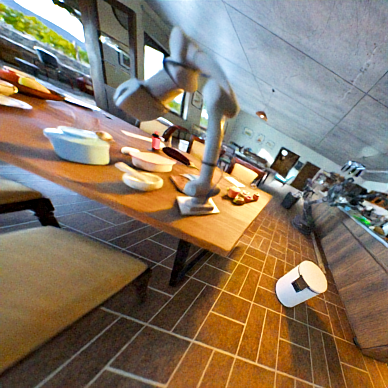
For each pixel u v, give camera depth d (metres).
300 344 0.764
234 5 1.432
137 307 0.588
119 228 0.856
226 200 0.651
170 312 0.624
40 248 0.351
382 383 0.788
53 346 0.426
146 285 0.504
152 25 2.345
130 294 0.614
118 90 0.345
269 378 0.589
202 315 0.670
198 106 4.082
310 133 4.149
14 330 0.243
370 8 0.936
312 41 1.369
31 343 0.246
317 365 0.714
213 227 0.431
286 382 0.603
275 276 1.123
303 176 7.023
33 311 0.267
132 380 0.438
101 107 2.487
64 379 0.391
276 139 6.316
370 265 1.113
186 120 3.977
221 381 0.521
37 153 0.356
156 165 0.544
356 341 0.922
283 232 1.924
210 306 0.719
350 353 0.854
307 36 1.347
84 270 0.354
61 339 0.442
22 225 0.646
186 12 1.903
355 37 1.145
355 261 1.270
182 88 0.374
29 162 0.321
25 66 2.753
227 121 5.708
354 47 1.223
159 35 2.489
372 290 0.980
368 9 0.946
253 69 2.405
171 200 0.450
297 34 1.380
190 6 1.760
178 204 0.449
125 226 0.886
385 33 1.021
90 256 0.386
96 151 0.401
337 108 2.227
